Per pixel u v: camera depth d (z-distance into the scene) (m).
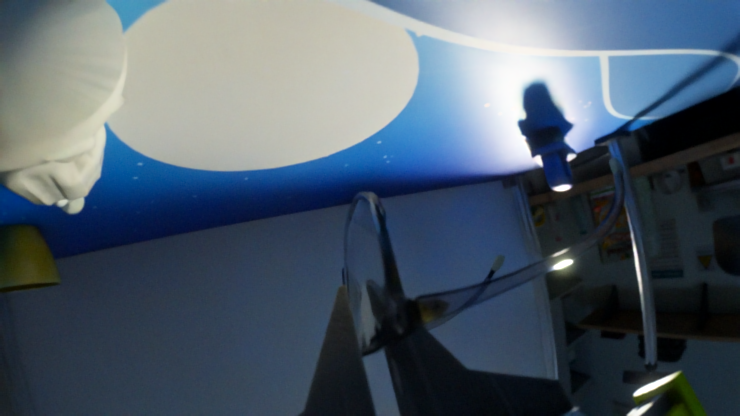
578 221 1.413
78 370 0.363
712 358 0.761
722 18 0.094
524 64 0.170
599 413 1.405
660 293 1.059
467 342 0.621
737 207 0.664
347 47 0.130
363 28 0.118
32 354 0.328
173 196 0.275
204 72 0.118
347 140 0.253
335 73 0.150
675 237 0.966
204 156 0.208
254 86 0.142
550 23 0.126
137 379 0.403
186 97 0.131
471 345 0.623
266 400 0.473
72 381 0.353
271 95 0.155
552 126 0.318
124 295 0.423
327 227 0.565
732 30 0.103
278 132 0.204
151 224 0.357
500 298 0.669
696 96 0.255
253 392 0.469
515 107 0.247
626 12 0.110
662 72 0.186
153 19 0.078
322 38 0.119
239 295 0.493
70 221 0.238
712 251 0.789
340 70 0.148
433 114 0.234
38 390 0.318
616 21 0.120
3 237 0.166
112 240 0.379
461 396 0.057
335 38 0.121
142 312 0.430
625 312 1.235
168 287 0.454
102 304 0.405
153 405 0.403
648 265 0.400
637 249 0.412
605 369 1.389
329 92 0.168
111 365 0.390
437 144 0.320
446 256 0.638
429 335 0.073
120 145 0.149
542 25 0.128
